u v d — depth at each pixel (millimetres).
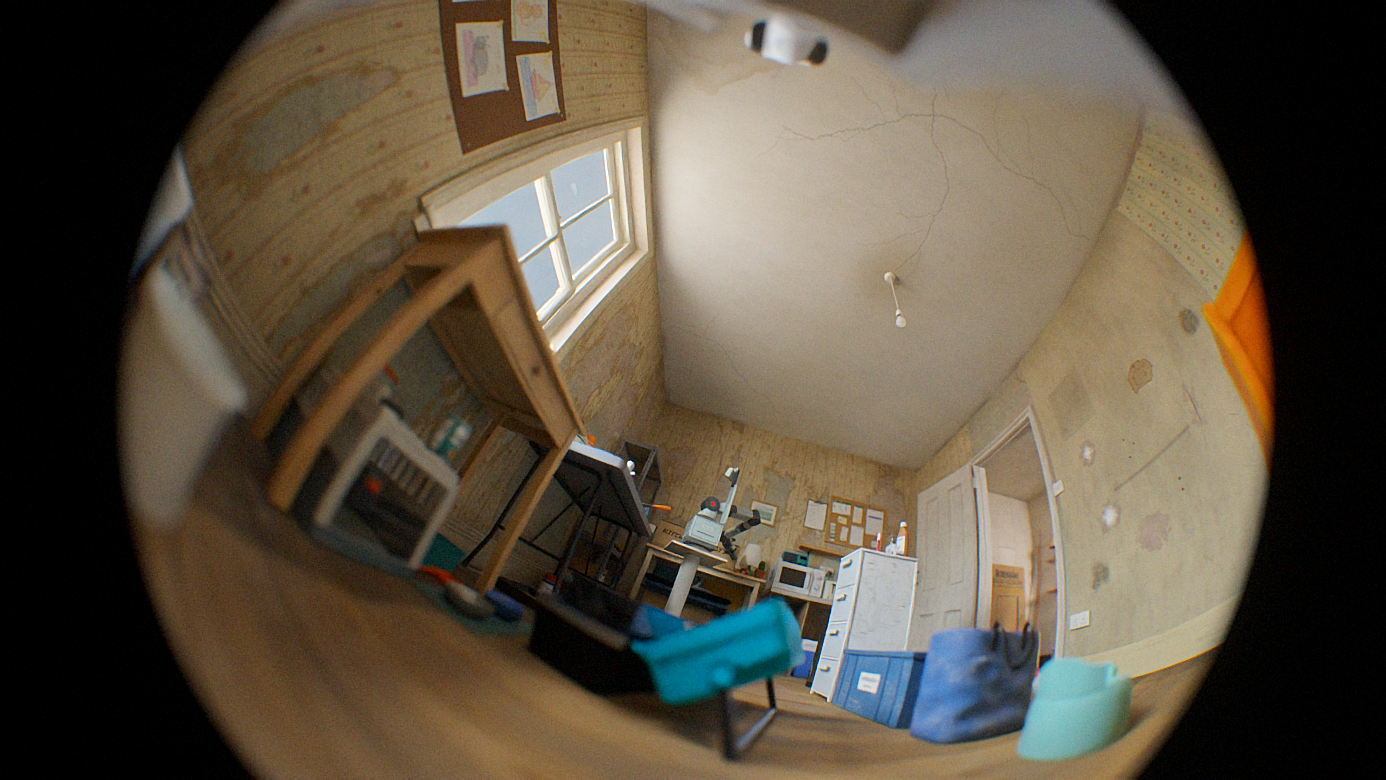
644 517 2028
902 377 2653
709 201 2094
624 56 1161
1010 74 52
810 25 166
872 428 3291
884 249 1902
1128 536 563
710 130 1675
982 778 140
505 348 807
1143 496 529
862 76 1093
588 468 1549
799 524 3242
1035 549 2649
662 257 2596
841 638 1241
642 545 2887
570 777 176
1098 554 746
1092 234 924
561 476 1900
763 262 2345
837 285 2264
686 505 3376
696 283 2699
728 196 2022
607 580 2867
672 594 1865
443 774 89
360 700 100
